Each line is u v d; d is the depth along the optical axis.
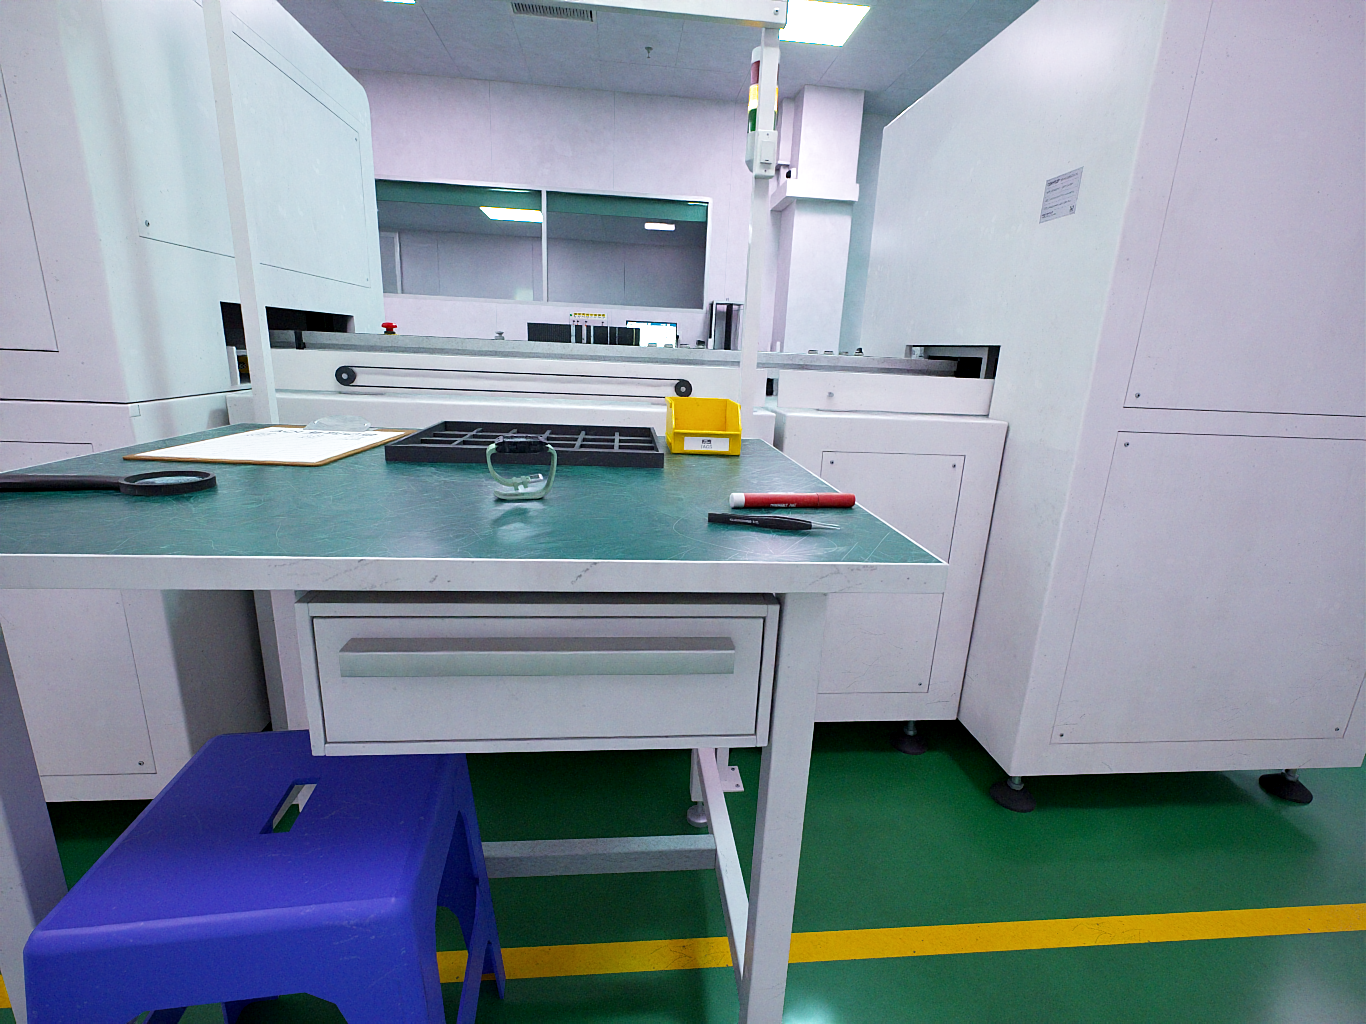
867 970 0.975
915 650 1.406
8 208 0.861
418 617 0.554
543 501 0.644
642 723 0.600
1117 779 1.453
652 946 0.997
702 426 1.097
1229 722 1.291
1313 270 1.061
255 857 0.570
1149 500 1.143
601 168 6.158
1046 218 1.190
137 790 1.099
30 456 0.944
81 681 1.040
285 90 1.357
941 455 1.294
